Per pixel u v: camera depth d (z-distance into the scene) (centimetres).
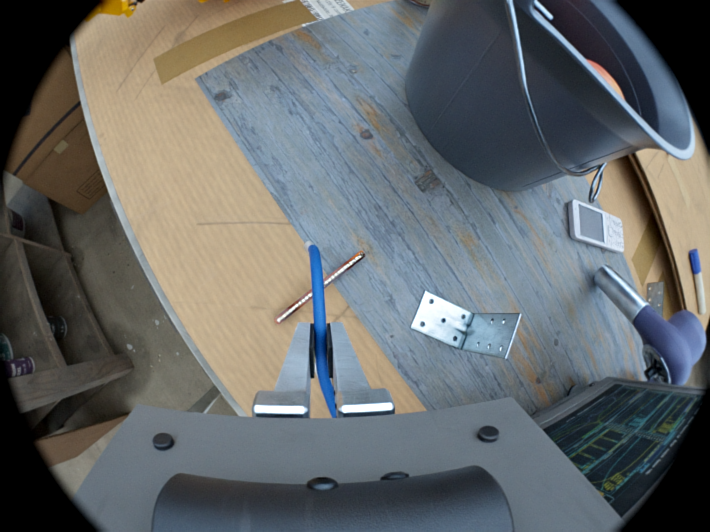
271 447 7.2
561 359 35.1
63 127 62.1
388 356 31.2
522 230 35.9
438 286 33.0
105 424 82.6
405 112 34.9
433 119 31.0
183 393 106.1
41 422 75.6
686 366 20.0
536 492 5.2
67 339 86.4
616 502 11.4
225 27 32.3
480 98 23.1
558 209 37.6
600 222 38.1
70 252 101.4
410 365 31.5
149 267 30.0
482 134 26.7
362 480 6.3
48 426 77.5
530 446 6.8
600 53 26.2
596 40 25.5
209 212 29.7
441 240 33.6
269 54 32.8
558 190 38.1
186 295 28.3
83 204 99.7
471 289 33.7
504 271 34.7
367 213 32.5
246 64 32.1
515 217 35.9
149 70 29.8
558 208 37.7
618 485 12.9
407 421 8.5
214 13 32.3
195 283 28.7
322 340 17.5
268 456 6.9
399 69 35.6
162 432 7.0
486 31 17.3
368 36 35.6
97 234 105.4
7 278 56.5
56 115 56.1
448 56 22.9
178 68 30.5
